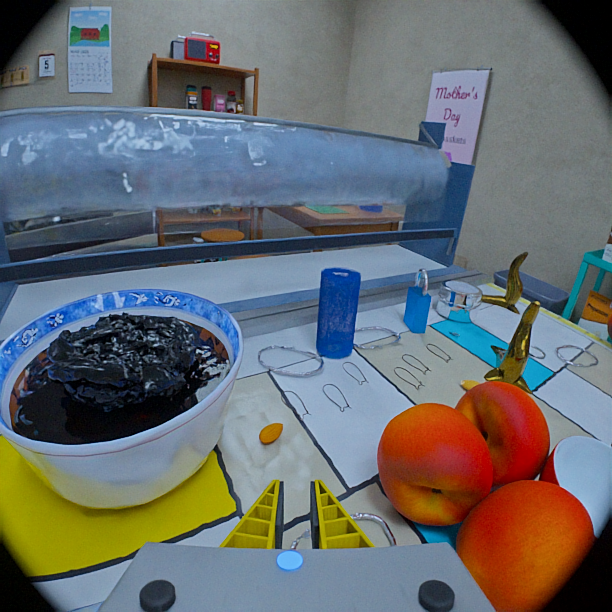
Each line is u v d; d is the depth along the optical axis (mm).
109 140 339
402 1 2291
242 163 420
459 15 1919
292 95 2793
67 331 202
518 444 190
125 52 2058
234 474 225
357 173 518
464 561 149
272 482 138
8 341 193
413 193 611
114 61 2046
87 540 170
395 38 2426
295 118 2890
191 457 185
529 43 1578
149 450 153
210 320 268
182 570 54
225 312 256
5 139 286
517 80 1699
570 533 124
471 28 1871
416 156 587
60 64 1876
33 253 658
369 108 2816
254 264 601
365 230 2029
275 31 2504
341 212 1964
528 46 1589
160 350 210
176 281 503
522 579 124
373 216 1985
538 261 1780
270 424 258
